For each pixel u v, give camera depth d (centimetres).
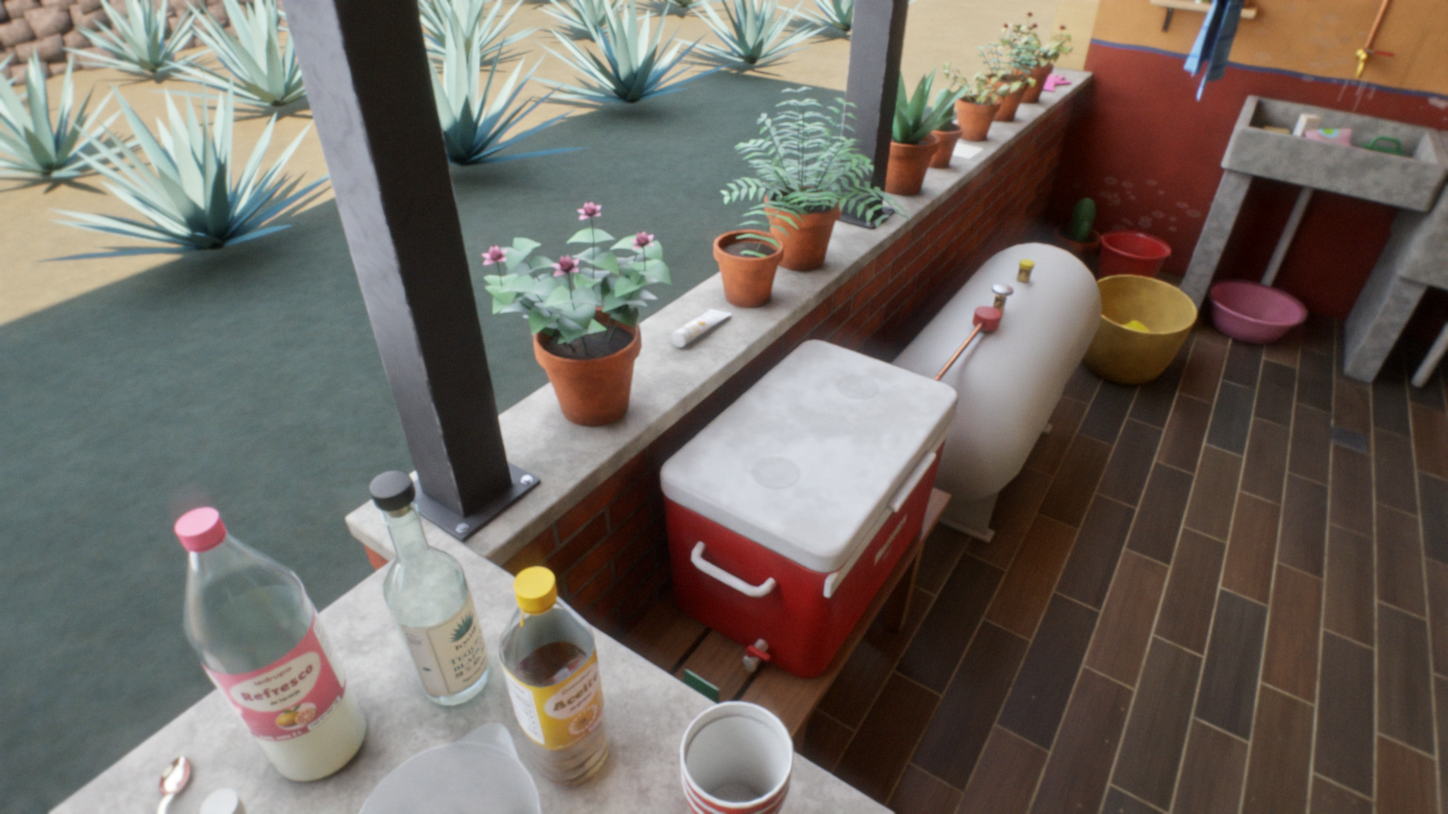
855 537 124.6
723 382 151.0
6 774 166.4
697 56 746.9
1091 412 282.5
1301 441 269.6
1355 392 294.9
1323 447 266.9
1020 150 307.9
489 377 108.5
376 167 82.8
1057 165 381.4
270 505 239.3
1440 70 281.2
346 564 220.2
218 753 80.3
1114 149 363.6
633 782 78.9
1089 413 282.0
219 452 259.7
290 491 244.6
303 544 226.2
